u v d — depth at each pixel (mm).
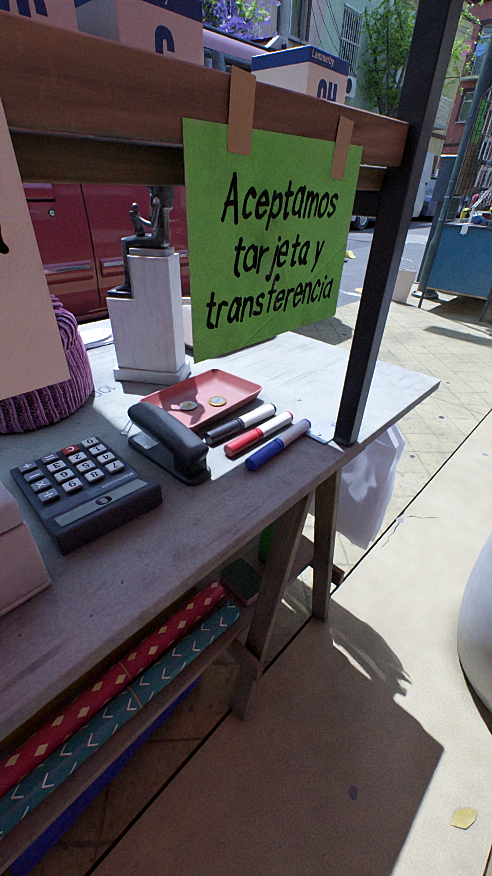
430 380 676
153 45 218
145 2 207
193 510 393
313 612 1100
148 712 663
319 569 912
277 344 803
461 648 980
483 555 899
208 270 226
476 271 3488
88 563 335
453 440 1894
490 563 847
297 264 283
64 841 714
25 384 177
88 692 650
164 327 581
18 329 165
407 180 332
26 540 278
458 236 3480
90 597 308
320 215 279
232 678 957
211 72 180
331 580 962
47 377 183
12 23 127
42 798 551
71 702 641
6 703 245
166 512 389
